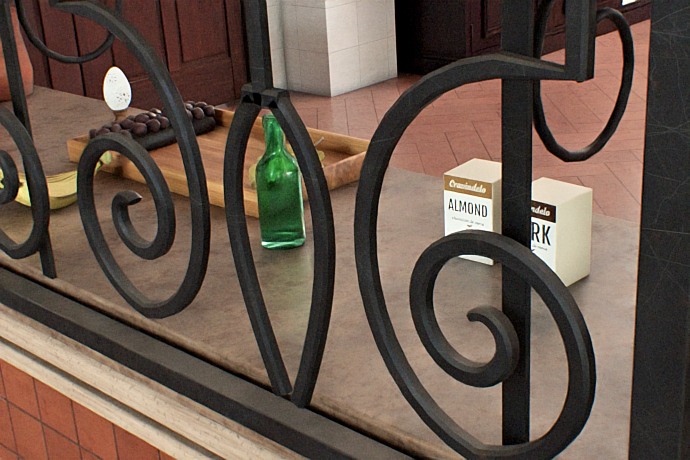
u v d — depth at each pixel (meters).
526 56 0.734
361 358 1.138
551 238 1.241
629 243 1.394
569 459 0.940
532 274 0.775
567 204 1.236
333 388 1.081
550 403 1.030
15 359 1.564
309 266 1.383
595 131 3.978
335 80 4.701
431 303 0.874
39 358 1.536
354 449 0.992
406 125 0.828
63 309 1.324
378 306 0.910
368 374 1.104
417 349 1.150
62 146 1.990
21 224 1.597
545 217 1.238
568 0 0.683
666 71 0.638
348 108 4.504
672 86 0.638
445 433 0.895
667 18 0.626
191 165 1.034
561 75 0.704
